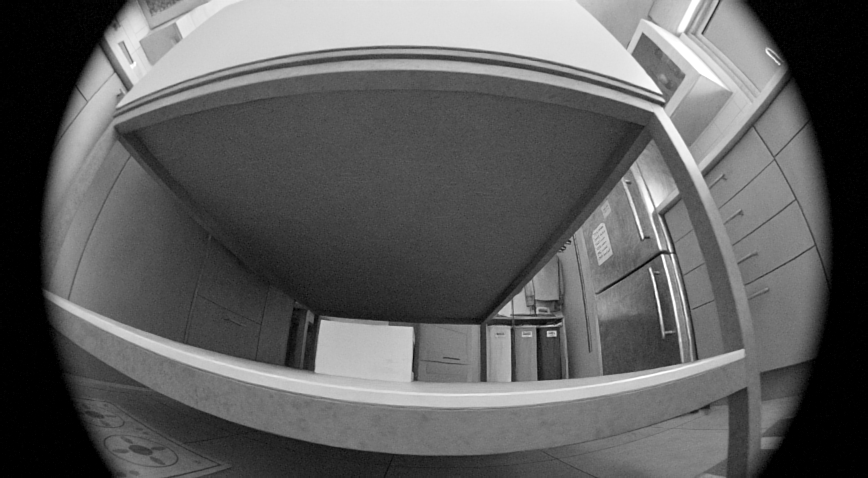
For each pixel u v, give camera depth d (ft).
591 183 2.147
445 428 0.619
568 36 1.546
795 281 1.262
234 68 1.279
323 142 1.867
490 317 6.053
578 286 9.473
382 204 2.576
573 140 1.765
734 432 0.606
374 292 5.052
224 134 1.694
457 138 1.842
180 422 1.618
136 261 2.032
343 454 2.114
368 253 3.548
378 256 3.621
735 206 2.094
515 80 1.283
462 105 1.592
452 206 2.578
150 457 0.798
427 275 4.174
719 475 0.715
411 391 0.708
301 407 0.617
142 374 0.575
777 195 1.485
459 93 1.513
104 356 0.563
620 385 0.665
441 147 1.924
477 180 2.235
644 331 3.373
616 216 4.301
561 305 10.727
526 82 1.286
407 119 1.703
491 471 1.847
